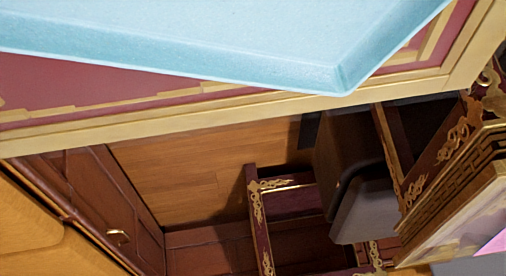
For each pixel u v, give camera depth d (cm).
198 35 23.9
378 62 25.9
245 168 194.1
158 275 207.5
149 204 217.6
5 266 110.4
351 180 121.4
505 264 181.8
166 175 192.6
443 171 75.1
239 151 184.0
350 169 121.9
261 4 22.7
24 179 88.6
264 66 26.0
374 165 121.7
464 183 70.0
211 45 24.6
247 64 25.5
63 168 113.0
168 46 23.6
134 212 181.5
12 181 85.4
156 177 192.8
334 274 176.6
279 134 176.8
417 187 91.8
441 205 79.1
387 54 25.3
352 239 151.9
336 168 129.3
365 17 24.7
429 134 122.3
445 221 73.5
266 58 26.0
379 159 119.9
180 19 22.7
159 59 23.3
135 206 182.4
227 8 22.6
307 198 208.0
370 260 178.6
